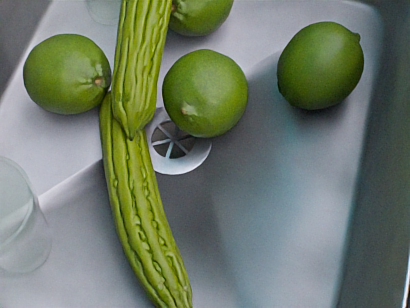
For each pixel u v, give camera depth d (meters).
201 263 0.393
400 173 0.302
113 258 0.394
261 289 0.386
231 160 0.427
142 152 0.402
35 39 0.473
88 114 0.443
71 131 0.437
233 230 0.404
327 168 0.425
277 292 0.385
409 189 0.274
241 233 0.403
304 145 0.433
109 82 0.417
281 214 0.409
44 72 0.391
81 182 0.418
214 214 0.409
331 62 0.394
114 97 0.390
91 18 0.484
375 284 0.293
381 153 0.369
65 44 0.397
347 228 0.404
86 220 0.406
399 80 0.368
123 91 0.387
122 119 0.390
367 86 0.457
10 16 0.429
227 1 0.438
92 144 0.432
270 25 0.482
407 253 0.249
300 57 0.400
